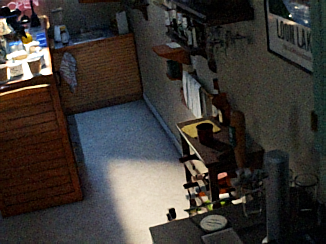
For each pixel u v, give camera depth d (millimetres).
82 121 5219
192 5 2279
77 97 5395
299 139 1914
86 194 3813
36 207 3662
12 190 3575
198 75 3174
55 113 3442
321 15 928
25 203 3627
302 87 1792
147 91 5299
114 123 5052
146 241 3157
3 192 3562
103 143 4642
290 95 1910
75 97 5389
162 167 4061
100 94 5452
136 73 5471
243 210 1829
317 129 1055
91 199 3734
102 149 4525
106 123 5080
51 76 3295
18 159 3503
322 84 993
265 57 2067
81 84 5355
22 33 3273
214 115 2694
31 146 3494
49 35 5648
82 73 5316
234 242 1627
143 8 4323
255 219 1764
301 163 1940
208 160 2294
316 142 1074
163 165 4090
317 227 1143
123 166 4167
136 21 4999
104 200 3698
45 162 3565
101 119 5198
